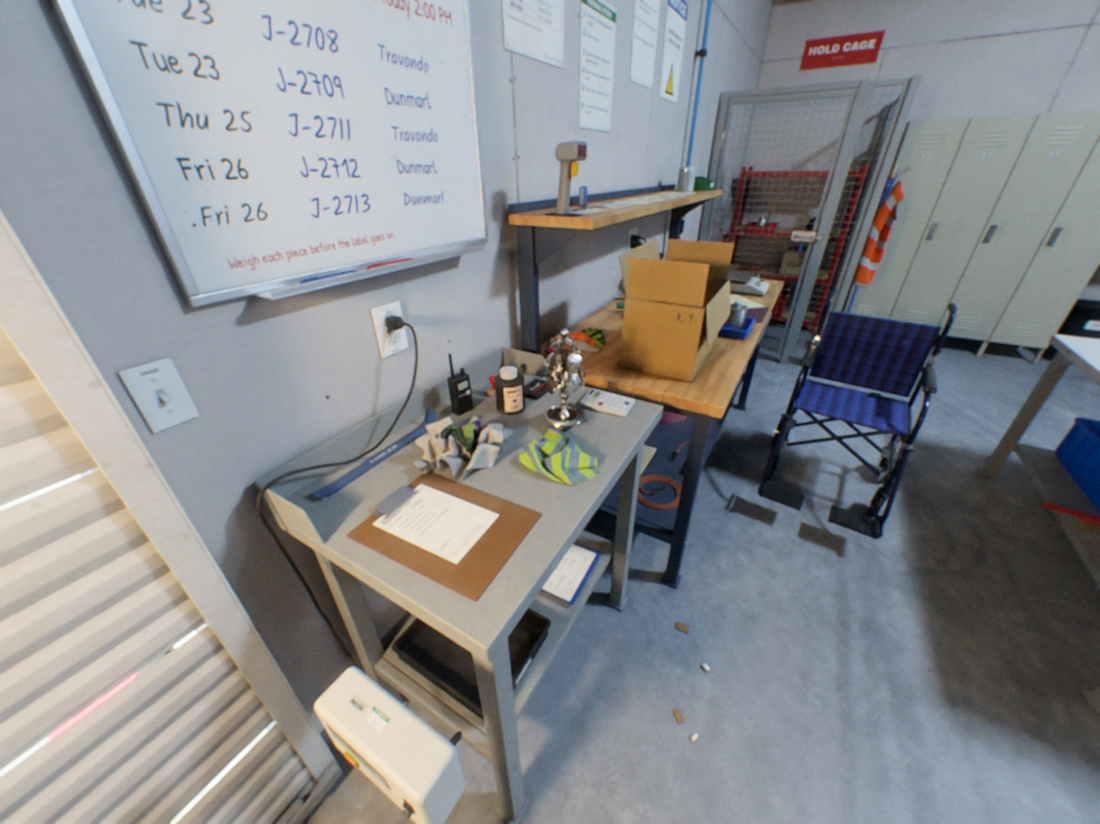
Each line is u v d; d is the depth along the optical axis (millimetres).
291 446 934
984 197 3363
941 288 3730
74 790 693
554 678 1446
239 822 978
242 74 688
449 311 1254
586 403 1251
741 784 1195
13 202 536
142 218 640
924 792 1178
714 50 2761
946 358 3786
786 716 1341
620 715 1347
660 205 1677
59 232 574
